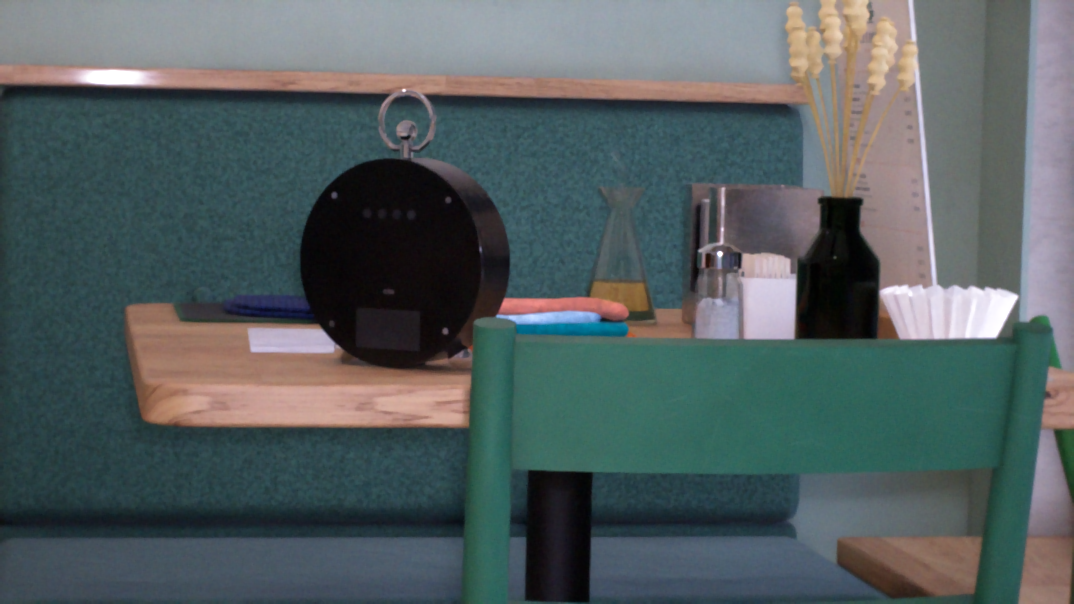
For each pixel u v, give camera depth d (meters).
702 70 2.978
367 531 2.871
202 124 2.828
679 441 1.479
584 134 2.895
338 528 2.867
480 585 1.493
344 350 1.922
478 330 1.459
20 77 2.788
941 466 1.524
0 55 2.852
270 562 2.674
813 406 1.486
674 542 2.859
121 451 2.812
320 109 2.850
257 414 1.781
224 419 1.778
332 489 2.849
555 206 2.890
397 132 1.910
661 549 2.811
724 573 2.674
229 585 2.541
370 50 2.916
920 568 2.695
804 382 1.480
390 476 2.859
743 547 2.837
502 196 2.880
